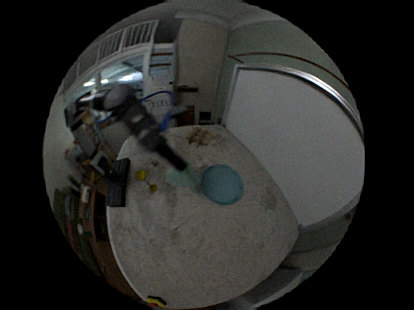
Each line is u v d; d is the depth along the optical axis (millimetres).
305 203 206
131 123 102
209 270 112
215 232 253
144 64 596
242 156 612
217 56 882
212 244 212
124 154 451
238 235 240
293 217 252
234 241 220
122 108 82
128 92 80
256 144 601
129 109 93
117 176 275
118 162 354
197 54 782
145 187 341
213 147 635
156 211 277
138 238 161
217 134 789
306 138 221
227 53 780
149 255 119
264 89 369
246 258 145
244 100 579
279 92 281
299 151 279
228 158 573
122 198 248
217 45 631
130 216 218
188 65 951
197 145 591
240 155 617
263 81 340
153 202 302
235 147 681
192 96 1537
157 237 196
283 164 399
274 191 412
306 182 231
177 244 195
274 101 346
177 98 1449
